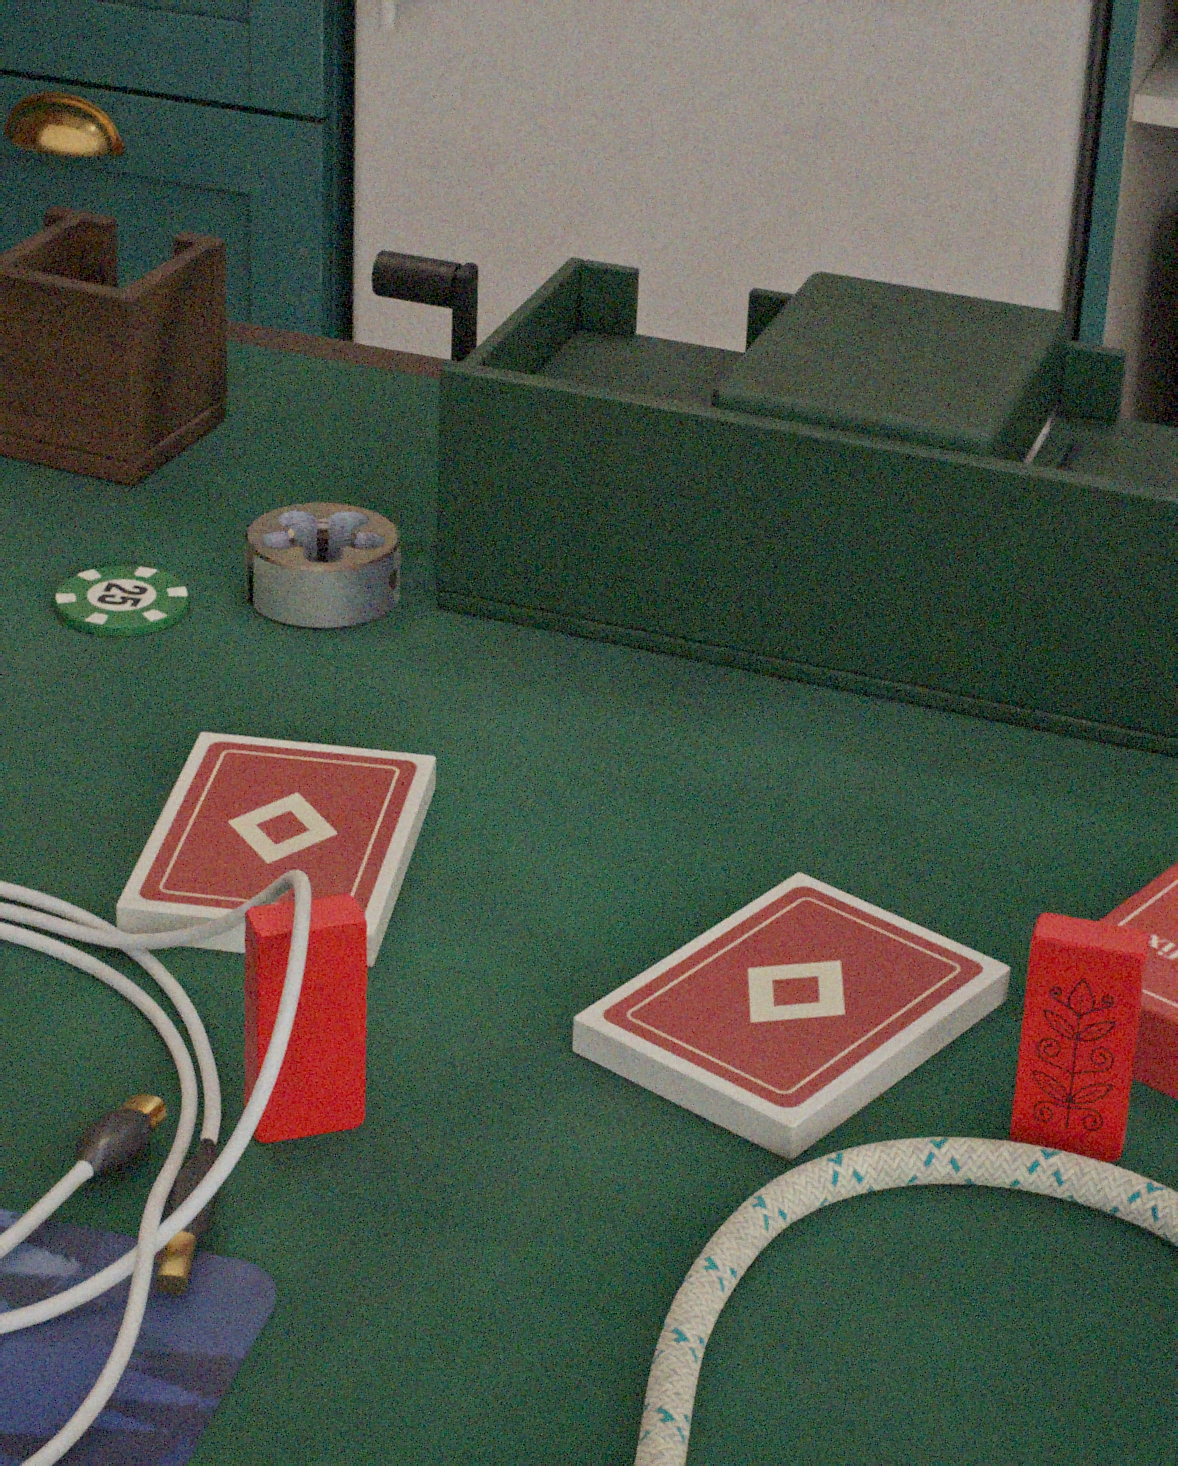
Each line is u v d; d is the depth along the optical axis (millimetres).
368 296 2541
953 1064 765
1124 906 791
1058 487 878
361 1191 714
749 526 914
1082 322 2359
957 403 906
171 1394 650
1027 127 2308
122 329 1004
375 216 2512
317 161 2496
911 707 919
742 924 797
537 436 926
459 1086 750
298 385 1102
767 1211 698
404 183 2492
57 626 942
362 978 717
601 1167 725
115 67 2524
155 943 782
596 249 2459
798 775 882
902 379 919
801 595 917
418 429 1074
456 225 2491
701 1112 742
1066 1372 669
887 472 893
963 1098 753
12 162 2598
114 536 995
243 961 792
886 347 940
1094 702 899
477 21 2419
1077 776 888
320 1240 698
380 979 788
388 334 2549
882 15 2311
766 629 925
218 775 851
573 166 2439
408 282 976
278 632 944
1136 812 872
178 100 2521
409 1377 660
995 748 900
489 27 2418
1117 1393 664
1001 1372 668
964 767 890
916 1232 708
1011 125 2311
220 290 1051
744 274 2426
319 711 904
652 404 911
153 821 848
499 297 2503
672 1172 724
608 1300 684
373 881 808
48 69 2545
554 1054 763
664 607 934
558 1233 704
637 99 2400
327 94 2482
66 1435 631
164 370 1030
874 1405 658
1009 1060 767
